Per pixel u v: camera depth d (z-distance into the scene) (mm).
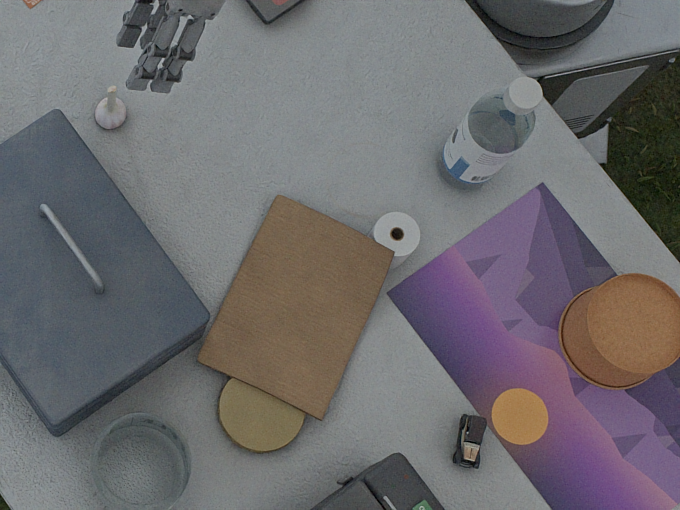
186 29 1360
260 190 1518
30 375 1380
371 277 1459
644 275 1421
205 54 1553
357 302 1473
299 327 1479
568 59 1690
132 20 1424
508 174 1522
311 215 1485
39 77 1547
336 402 1468
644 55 1716
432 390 1470
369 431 1461
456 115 1537
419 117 1537
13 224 1414
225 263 1501
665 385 1470
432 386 1471
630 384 1463
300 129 1534
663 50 1703
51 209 1418
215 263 1501
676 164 2293
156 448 1457
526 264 1499
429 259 1501
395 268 1499
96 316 1393
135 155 1527
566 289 1493
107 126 1521
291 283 1489
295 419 1450
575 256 1501
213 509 1443
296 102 1541
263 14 1545
